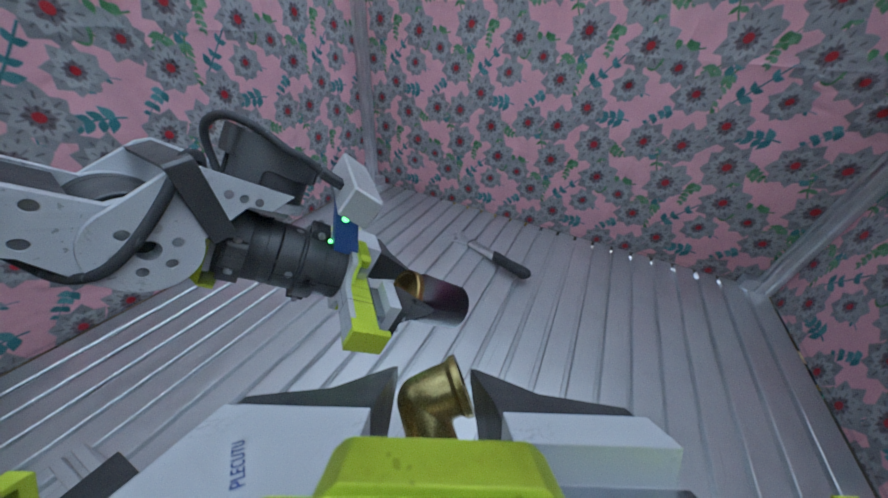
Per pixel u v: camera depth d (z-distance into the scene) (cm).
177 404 42.2
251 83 61.1
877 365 43.1
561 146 72.5
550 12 60.4
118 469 33.0
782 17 47.9
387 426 10.8
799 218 59.8
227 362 47.7
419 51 76.0
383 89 86.2
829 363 49.5
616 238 78.3
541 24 62.0
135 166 19.8
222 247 20.9
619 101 62.8
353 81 84.3
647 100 60.7
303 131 75.4
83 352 48.5
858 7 44.4
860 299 48.6
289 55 66.0
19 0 35.9
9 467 35.7
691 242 70.7
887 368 41.8
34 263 14.2
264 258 23.1
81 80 41.8
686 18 52.5
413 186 100.0
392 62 80.7
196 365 47.0
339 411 7.4
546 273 69.5
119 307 54.2
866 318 46.7
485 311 59.1
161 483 5.2
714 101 56.4
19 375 44.5
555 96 67.6
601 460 6.5
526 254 75.2
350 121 88.3
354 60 82.2
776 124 54.4
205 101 55.2
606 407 8.4
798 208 59.0
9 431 38.7
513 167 80.8
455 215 89.1
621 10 55.6
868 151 51.2
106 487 31.7
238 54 57.4
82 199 14.8
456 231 82.0
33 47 37.7
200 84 53.7
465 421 42.3
